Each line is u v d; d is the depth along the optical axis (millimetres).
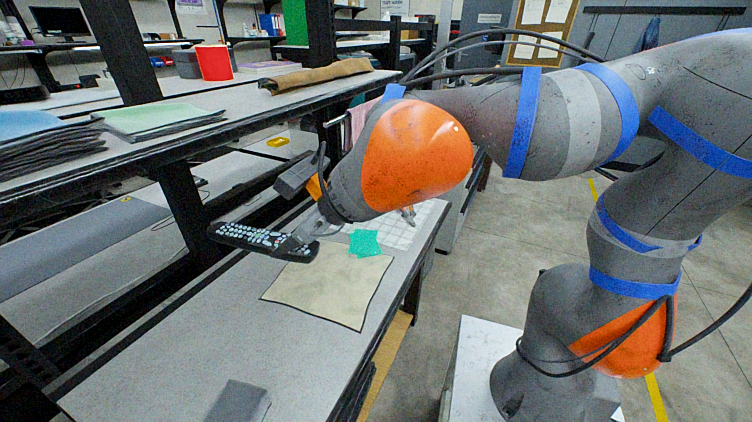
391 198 380
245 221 1157
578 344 548
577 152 336
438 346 1583
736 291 1944
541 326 650
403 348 1571
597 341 515
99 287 876
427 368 1480
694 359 1535
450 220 2029
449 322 1713
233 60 1156
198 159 3685
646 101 373
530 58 3422
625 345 485
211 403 614
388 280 919
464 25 5012
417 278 1447
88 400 613
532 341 677
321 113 1371
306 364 688
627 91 323
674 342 1619
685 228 398
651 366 489
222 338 741
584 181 3322
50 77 2826
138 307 911
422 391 1386
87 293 856
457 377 842
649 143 3345
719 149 321
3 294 844
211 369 674
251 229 574
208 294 861
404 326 1534
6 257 977
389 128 346
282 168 1286
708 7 2660
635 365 490
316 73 825
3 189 309
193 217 897
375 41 1938
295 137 1706
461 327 983
